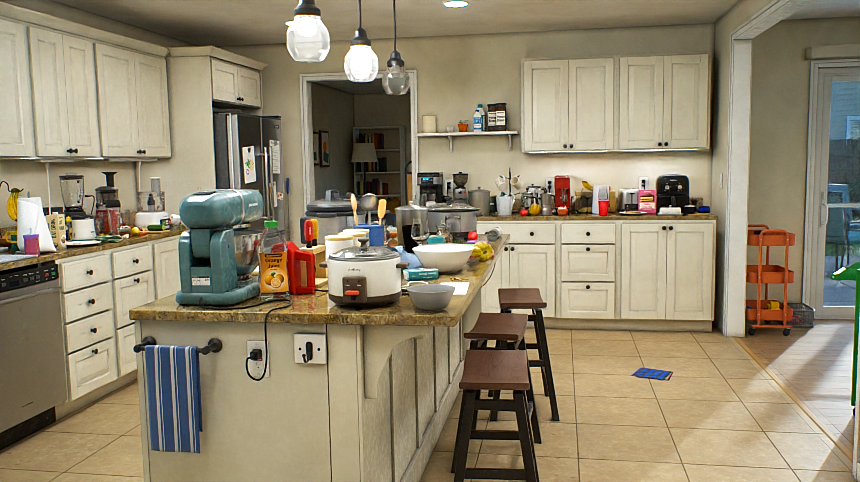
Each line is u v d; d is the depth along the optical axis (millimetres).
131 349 4581
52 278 3864
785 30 5993
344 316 2236
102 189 5100
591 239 5783
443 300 2231
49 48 4333
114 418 4055
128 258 4544
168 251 5024
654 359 5041
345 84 10376
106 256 4326
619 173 6335
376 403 2523
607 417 3935
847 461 3319
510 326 3423
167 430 2325
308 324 2293
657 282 5736
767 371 4702
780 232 5891
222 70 5807
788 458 3363
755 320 6171
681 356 5104
